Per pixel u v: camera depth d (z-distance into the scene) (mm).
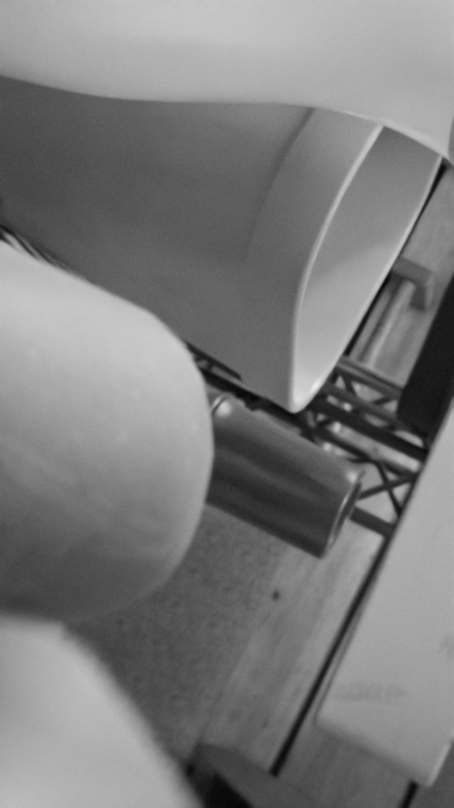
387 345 1639
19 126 211
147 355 58
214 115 201
